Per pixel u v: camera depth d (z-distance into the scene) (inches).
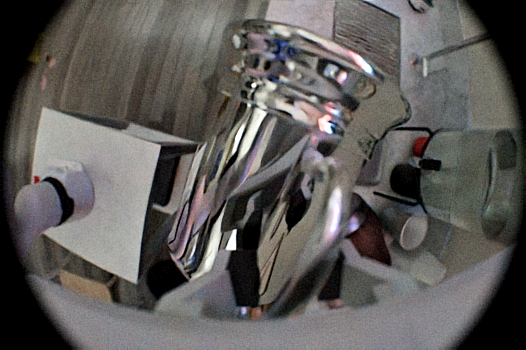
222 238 3.98
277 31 2.83
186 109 51.78
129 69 48.77
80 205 18.63
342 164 2.74
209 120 4.33
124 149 20.84
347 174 2.64
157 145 21.24
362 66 2.72
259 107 3.43
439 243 18.19
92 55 46.54
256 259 3.38
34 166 19.20
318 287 2.38
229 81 3.84
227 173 3.80
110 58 47.56
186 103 51.62
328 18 17.83
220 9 49.75
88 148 20.25
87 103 48.05
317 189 3.72
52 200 14.14
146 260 25.67
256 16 51.02
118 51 47.66
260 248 3.95
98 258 21.49
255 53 3.29
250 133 3.57
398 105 3.17
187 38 49.77
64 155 19.85
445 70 14.50
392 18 18.54
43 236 49.15
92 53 46.45
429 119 20.01
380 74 2.78
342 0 19.10
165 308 2.06
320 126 3.31
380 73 2.78
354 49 20.03
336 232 2.36
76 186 18.31
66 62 45.27
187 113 51.90
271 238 3.90
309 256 2.36
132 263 22.05
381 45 18.70
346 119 3.34
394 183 18.84
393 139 19.66
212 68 51.42
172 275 54.14
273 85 3.32
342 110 3.24
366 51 18.59
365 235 14.69
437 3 20.07
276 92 3.33
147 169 21.34
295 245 4.12
